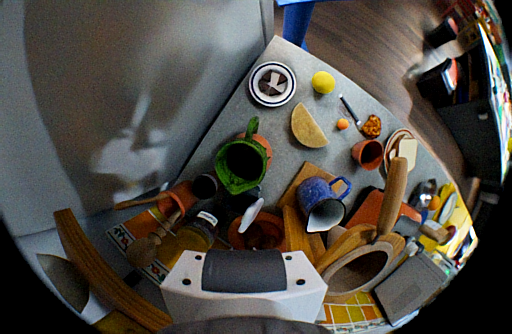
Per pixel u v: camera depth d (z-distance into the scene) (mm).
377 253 98
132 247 139
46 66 61
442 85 698
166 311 93
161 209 334
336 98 411
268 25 476
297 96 432
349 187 258
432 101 1011
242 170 397
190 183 428
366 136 379
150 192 430
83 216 156
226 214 418
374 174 356
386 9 1248
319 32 1366
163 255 238
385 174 347
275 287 52
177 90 289
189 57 264
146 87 213
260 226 389
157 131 301
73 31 75
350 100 402
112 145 197
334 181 329
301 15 657
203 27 245
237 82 556
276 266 65
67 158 115
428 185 275
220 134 455
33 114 57
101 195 203
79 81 107
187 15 198
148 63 191
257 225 387
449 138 862
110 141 190
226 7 258
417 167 316
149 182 377
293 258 86
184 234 284
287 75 427
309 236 252
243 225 263
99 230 179
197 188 338
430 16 1066
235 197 356
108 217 231
